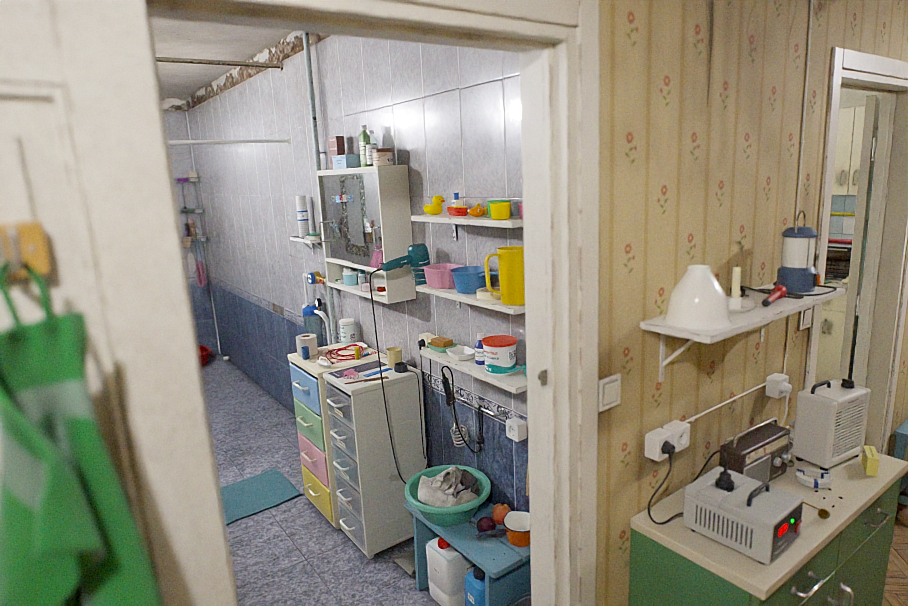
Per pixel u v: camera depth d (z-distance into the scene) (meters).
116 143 0.711
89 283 0.707
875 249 2.667
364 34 1.093
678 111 1.475
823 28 1.852
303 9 0.910
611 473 1.540
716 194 1.631
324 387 2.817
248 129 4.241
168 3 0.826
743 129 1.663
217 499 0.867
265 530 3.018
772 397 2.025
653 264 1.509
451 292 2.196
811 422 1.809
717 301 1.414
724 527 1.458
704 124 1.548
